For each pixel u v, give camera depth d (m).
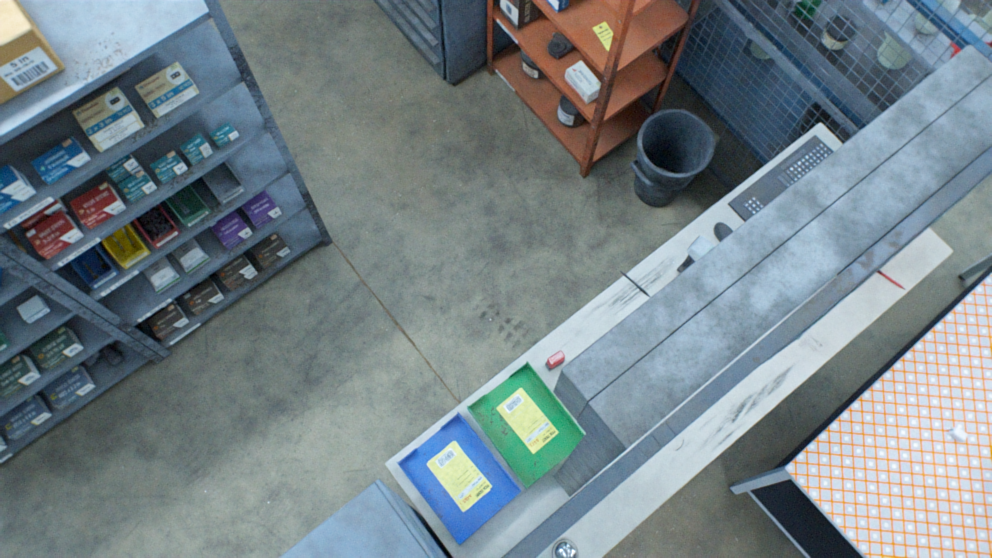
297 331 3.842
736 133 3.978
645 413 1.589
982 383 3.031
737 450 3.697
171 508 3.582
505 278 3.942
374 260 3.961
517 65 4.206
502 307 3.895
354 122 4.199
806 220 1.724
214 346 3.814
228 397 3.739
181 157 2.879
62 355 3.271
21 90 2.213
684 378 1.612
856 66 3.296
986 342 3.081
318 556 1.877
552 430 2.689
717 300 1.665
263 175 3.215
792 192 1.744
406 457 2.645
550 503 2.620
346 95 4.249
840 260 1.697
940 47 2.881
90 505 3.581
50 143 2.533
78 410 3.711
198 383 3.758
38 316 3.009
